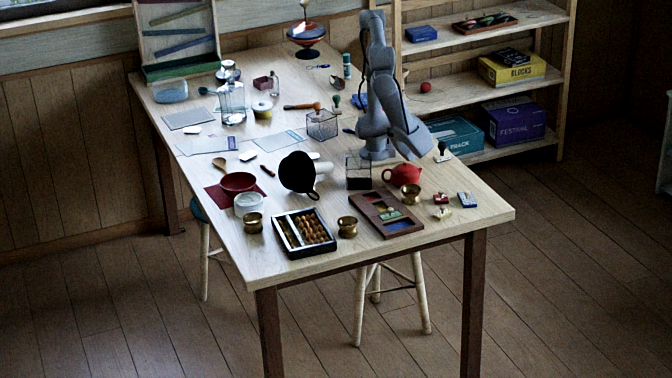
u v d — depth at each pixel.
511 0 4.311
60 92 3.725
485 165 4.512
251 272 2.568
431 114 4.444
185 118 3.399
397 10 3.793
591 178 4.359
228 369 3.356
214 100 3.526
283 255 2.630
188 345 3.480
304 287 3.750
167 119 3.399
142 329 3.575
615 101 4.836
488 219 2.750
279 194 2.915
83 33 3.653
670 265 3.752
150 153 3.996
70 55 3.675
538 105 4.426
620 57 4.711
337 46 4.089
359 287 3.313
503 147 4.393
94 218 4.041
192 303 3.698
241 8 3.846
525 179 4.381
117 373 3.368
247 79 3.676
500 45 4.390
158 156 3.913
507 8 4.255
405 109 2.720
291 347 3.441
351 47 4.116
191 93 3.590
